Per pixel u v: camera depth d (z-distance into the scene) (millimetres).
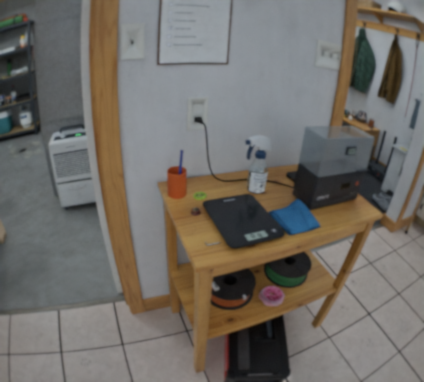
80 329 1187
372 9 2140
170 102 866
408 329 1200
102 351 1107
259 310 1026
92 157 990
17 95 3271
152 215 1068
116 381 987
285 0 784
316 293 1097
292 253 821
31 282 1375
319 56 946
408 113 2433
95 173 1027
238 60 864
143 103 835
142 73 782
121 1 631
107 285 1454
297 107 1045
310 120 1101
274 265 1146
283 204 915
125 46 712
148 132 893
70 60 1648
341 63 986
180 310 1366
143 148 916
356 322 1295
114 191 938
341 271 1077
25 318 1160
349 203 944
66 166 1802
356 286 1518
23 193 2145
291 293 1099
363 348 1147
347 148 796
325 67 982
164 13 693
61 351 1057
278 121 1049
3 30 2409
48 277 1432
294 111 1050
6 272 1393
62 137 1751
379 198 2357
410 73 2246
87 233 1800
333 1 829
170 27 724
